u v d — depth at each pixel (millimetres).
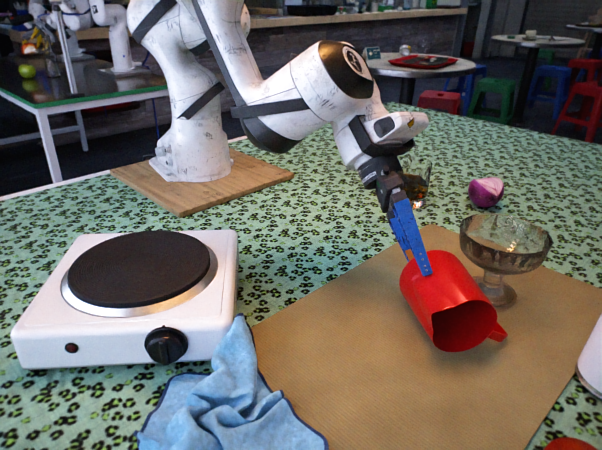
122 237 682
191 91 961
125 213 929
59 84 2143
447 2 7132
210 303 561
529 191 1048
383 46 6055
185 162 1027
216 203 962
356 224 896
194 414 455
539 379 541
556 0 7598
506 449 459
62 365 537
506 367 558
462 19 7113
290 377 540
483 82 3763
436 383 534
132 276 589
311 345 589
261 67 4749
